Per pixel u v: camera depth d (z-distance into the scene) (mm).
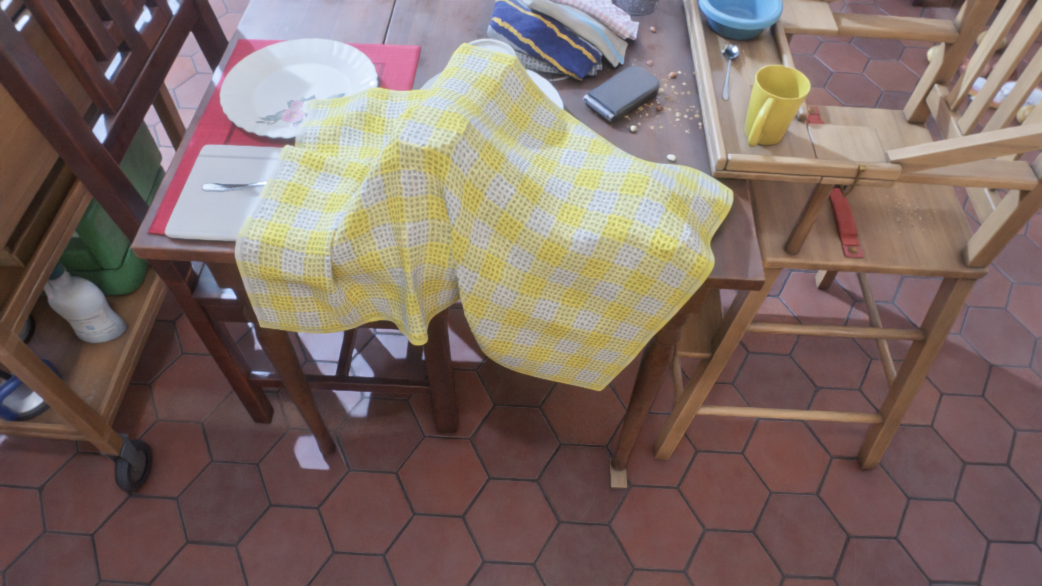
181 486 1373
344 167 801
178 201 794
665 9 1057
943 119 1088
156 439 1429
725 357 1180
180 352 1552
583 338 832
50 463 1393
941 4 2443
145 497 1360
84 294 1225
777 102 800
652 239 727
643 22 1035
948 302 1060
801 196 1077
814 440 1462
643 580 1292
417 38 999
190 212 784
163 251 771
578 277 767
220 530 1326
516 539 1331
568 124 830
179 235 767
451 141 691
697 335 1206
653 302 780
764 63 959
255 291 810
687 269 734
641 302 782
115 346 1319
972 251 989
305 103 901
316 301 820
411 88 929
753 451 1445
